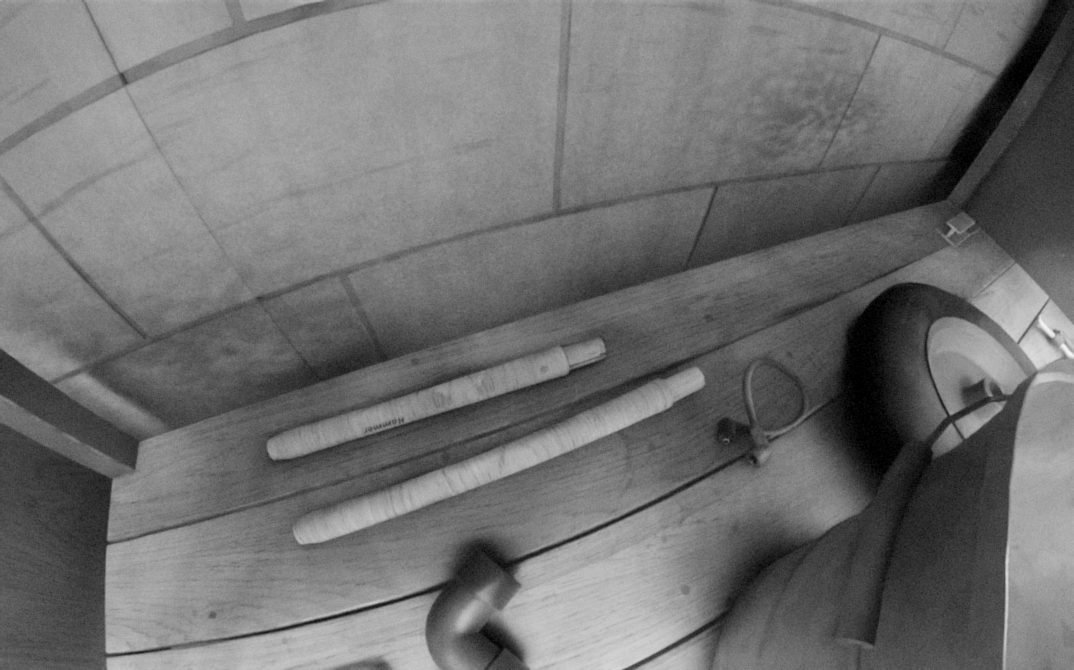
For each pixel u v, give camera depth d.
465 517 0.333
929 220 0.646
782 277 0.512
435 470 0.358
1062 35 0.320
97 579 0.293
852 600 0.107
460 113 0.315
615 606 0.289
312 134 0.276
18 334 0.245
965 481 0.100
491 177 0.380
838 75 0.404
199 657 0.237
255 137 0.256
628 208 0.484
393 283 0.439
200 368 0.408
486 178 0.379
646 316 0.466
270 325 0.410
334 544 0.313
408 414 0.367
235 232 0.308
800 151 0.507
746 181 0.525
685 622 0.278
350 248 0.380
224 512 0.322
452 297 0.495
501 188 0.395
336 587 0.291
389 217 0.371
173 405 0.431
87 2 0.126
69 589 0.249
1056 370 0.108
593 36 0.295
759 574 0.289
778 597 0.205
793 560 0.237
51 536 0.254
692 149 0.441
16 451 0.242
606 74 0.330
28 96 0.139
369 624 0.275
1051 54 0.359
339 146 0.295
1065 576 0.126
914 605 0.091
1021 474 0.154
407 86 0.278
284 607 0.275
